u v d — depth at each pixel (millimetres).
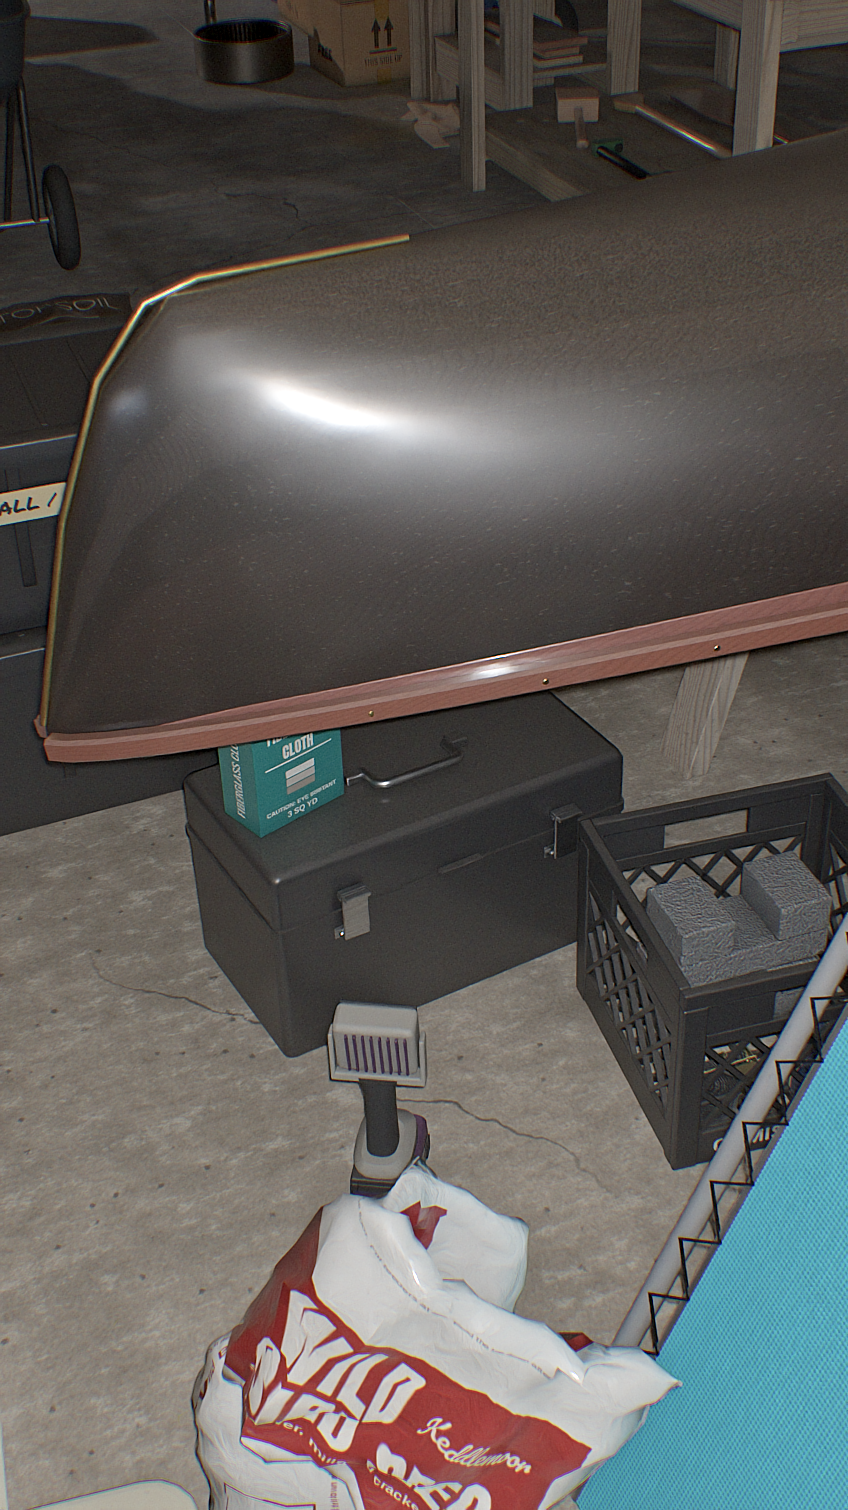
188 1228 2063
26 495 2386
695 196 1857
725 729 2850
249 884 2180
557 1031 2307
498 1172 2118
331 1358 1444
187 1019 2345
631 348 1760
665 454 1767
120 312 4102
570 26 5954
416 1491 1511
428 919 2271
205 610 1812
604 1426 1446
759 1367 1538
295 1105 2215
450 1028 2317
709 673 2685
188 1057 2288
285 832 2184
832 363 1773
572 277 1768
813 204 1842
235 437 1745
